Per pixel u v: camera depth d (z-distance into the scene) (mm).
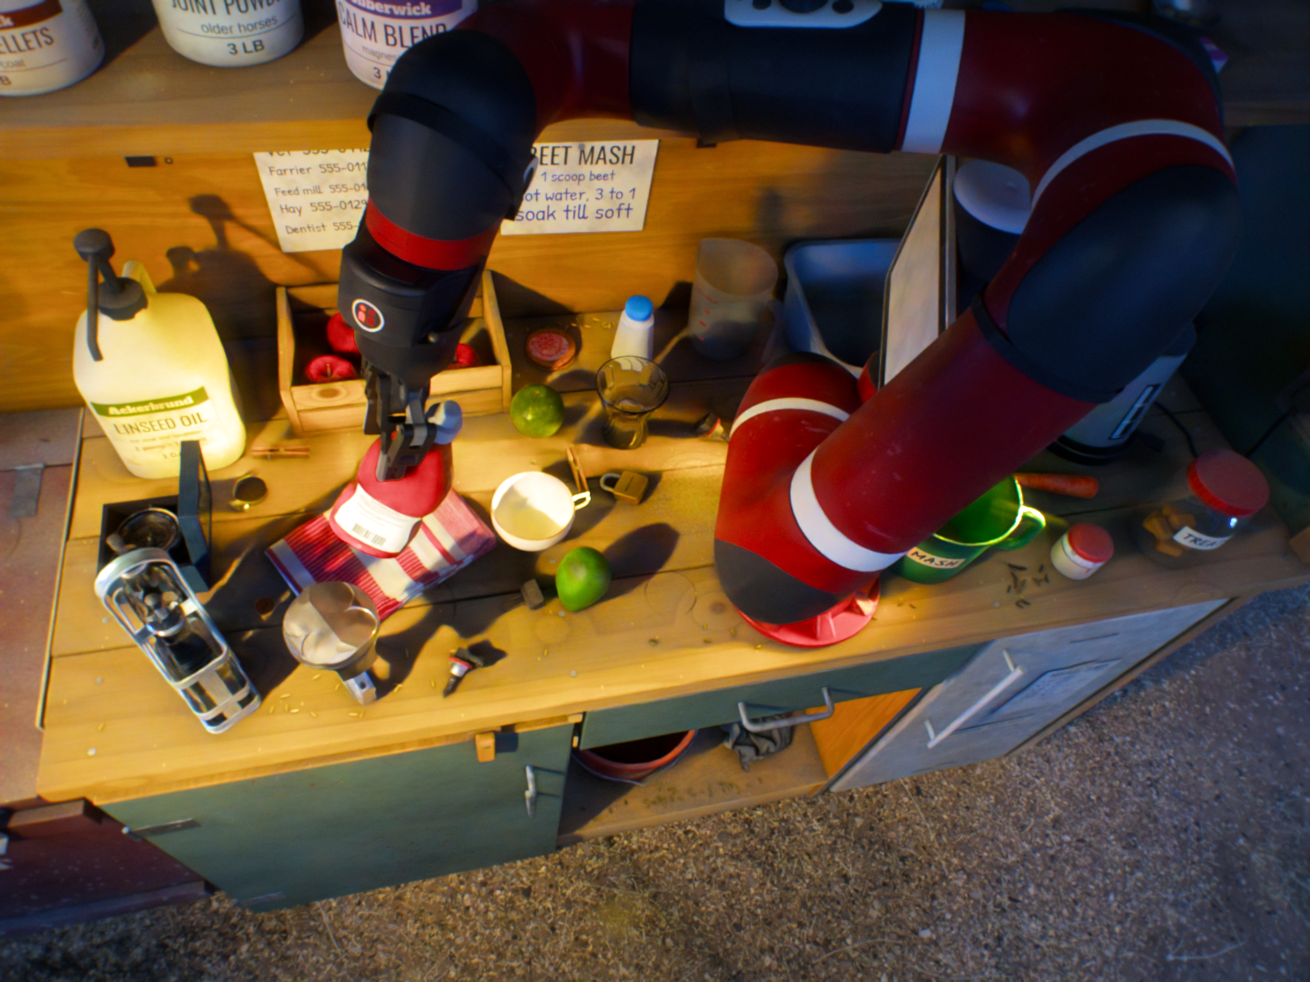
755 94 581
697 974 1707
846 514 643
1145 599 1222
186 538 956
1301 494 1300
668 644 1094
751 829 1870
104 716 960
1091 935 1840
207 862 1252
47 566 1169
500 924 1711
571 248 1276
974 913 1835
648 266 1339
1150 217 445
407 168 517
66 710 958
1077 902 1874
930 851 1895
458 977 1652
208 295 1199
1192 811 2018
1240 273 1354
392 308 564
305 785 1073
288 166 1062
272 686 1002
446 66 493
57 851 1253
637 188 1207
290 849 1290
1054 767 2035
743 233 1325
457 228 545
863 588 1131
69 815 1098
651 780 1621
